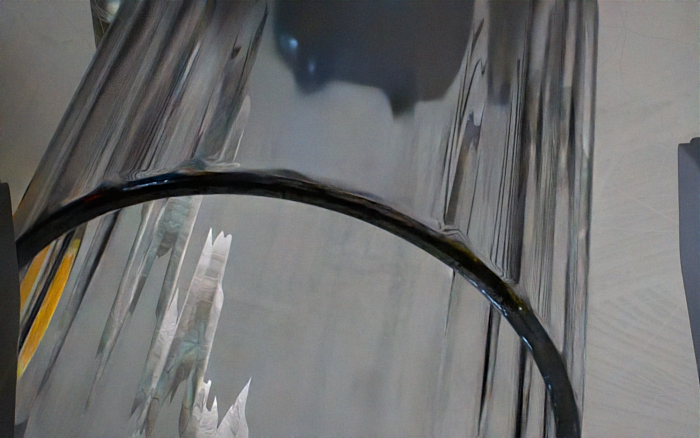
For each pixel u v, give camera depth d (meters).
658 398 0.315
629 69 0.280
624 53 0.278
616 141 0.287
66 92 0.292
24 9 0.284
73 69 0.289
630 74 0.280
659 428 0.319
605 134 0.286
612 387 0.314
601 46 0.278
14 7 0.284
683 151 0.168
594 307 0.305
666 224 0.295
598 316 0.306
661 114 0.283
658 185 0.291
